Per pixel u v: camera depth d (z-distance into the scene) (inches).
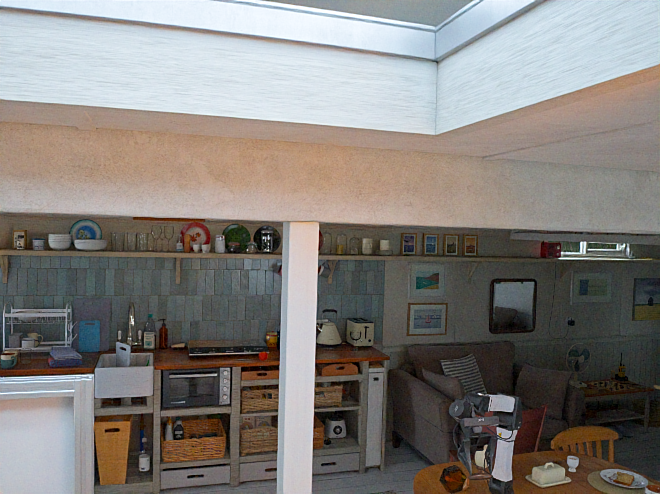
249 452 157.55
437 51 53.10
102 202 57.84
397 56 53.09
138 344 165.87
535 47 40.08
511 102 42.80
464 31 48.40
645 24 30.72
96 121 53.88
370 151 66.50
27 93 43.76
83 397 52.32
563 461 106.83
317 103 50.89
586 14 35.16
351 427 178.44
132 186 58.68
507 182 72.26
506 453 83.10
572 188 75.37
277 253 178.55
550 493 93.09
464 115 49.43
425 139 59.37
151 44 46.45
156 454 149.40
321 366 166.12
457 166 70.01
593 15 34.57
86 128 56.13
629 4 31.81
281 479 66.09
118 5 44.98
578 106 41.89
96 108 46.09
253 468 157.61
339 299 187.49
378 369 167.99
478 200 71.05
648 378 229.06
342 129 53.07
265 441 159.02
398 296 194.09
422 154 68.53
